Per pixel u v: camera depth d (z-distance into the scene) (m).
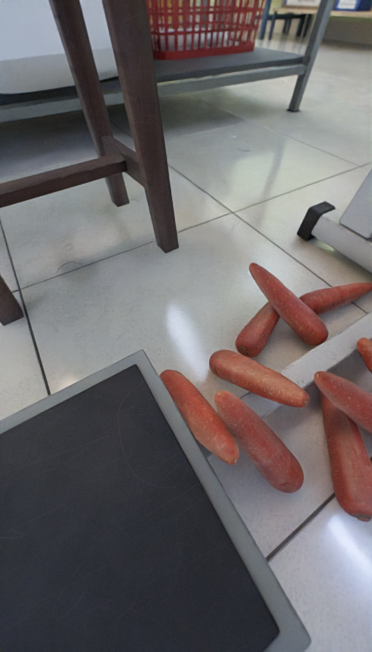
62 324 0.382
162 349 0.355
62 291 0.424
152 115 0.308
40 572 0.157
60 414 0.215
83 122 0.959
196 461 0.197
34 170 0.707
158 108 0.307
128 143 0.827
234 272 0.450
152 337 0.367
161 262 0.467
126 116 1.001
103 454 0.196
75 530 0.169
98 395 0.224
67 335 0.370
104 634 0.142
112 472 0.189
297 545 0.230
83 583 0.154
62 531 0.168
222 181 0.662
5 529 0.169
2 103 0.602
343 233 0.431
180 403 0.236
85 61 0.372
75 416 0.214
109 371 0.243
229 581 0.154
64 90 0.642
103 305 0.405
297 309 0.327
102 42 0.584
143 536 0.167
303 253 0.482
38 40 0.519
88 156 0.764
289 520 0.240
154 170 0.357
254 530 0.236
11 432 0.206
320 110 1.038
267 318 0.340
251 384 0.231
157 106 0.305
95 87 0.400
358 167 0.713
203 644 0.139
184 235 0.518
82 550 0.163
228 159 0.747
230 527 0.172
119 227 0.537
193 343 0.361
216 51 0.918
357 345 0.285
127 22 0.241
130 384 0.231
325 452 0.275
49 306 0.404
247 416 0.194
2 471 0.189
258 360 0.344
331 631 0.199
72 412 0.216
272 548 0.228
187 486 0.183
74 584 0.154
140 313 0.394
